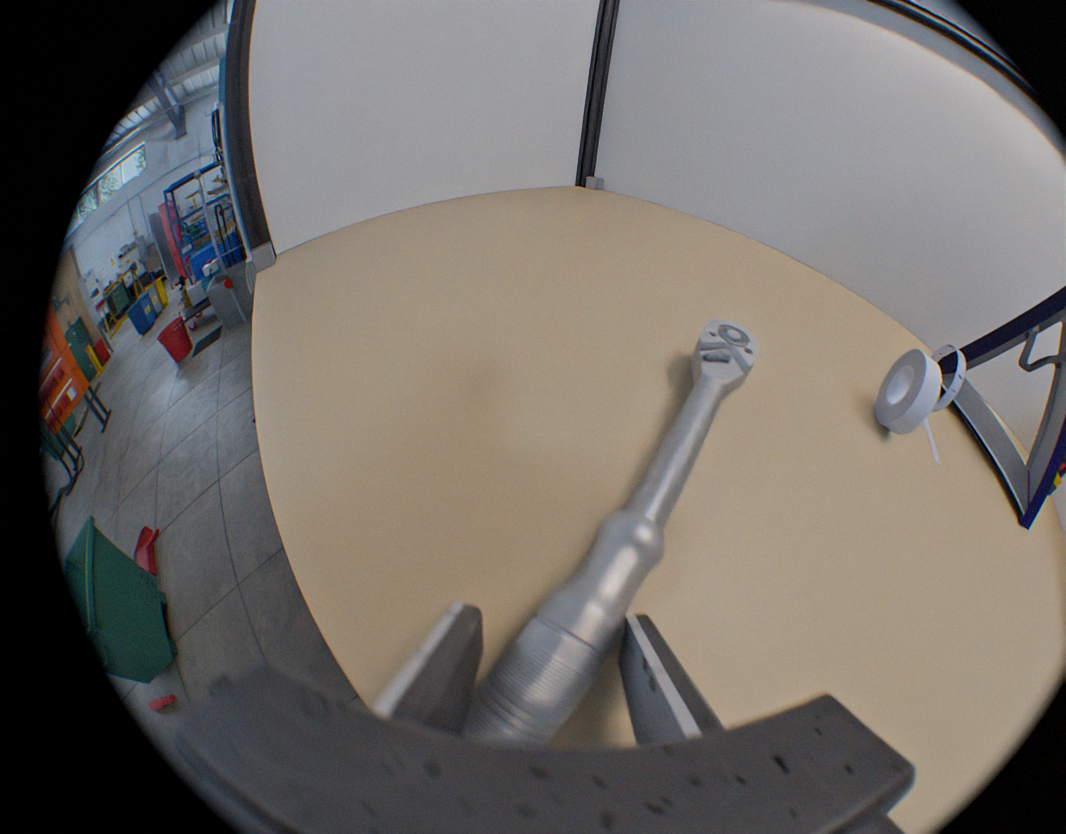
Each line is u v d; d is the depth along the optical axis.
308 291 0.237
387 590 0.090
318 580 0.084
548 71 0.476
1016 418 0.268
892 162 0.298
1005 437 0.220
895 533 0.124
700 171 0.597
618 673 0.083
